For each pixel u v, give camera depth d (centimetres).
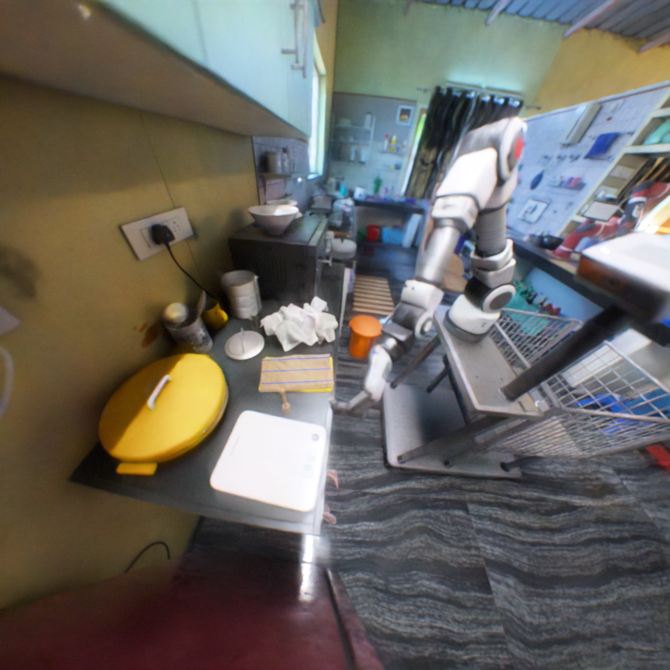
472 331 65.9
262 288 80.9
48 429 30.7
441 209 35.0
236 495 35.5
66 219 30.2
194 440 36.2
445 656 59.6
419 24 234.3
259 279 77.9
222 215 75.4
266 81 34.5
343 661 24.7
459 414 119.7
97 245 35.5
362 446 116.3
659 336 102.6
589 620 65.3
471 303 65.7
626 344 118.7
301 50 49.7
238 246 68.9
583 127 188.8
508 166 31.8
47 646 18.1
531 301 248.1
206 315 63.5
